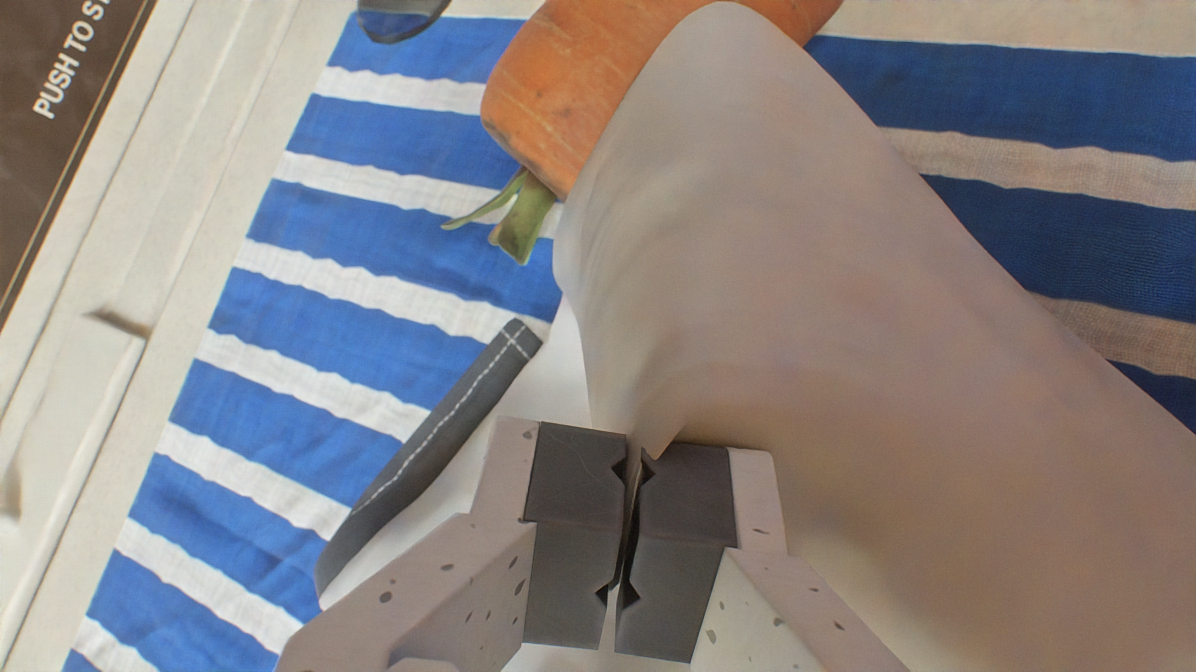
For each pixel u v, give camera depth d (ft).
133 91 1.296
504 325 0.885
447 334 0.920
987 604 0.355
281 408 1.000
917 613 0.348
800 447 0.325
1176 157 0.654
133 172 1.284
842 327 0.361
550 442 0.300
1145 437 0.458
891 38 0.790
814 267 0.387
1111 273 0.651
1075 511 0.385
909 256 0.438
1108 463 0.415
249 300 1.080
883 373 0.354
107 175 1.289
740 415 0.317
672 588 0.283
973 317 0.430
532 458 0.292
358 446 0.932
